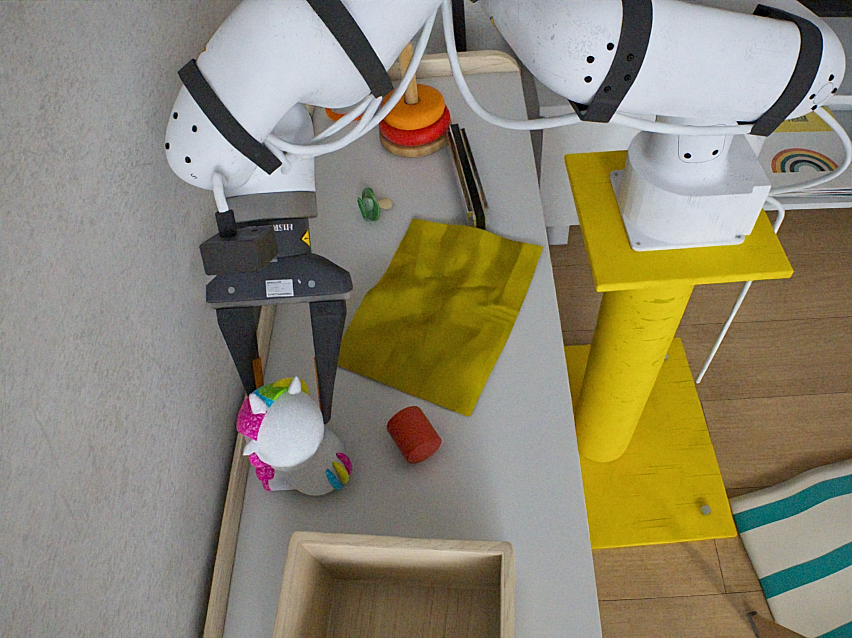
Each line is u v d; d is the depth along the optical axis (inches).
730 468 45.67
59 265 14.08
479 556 16.65
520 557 20.43
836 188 52.84
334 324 19.81
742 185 24.15
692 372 50.78
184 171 17.12
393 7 15.58
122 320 16.75
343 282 19.50
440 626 19.11
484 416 23.62
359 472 22.79
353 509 21.98
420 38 18.93
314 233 30.24
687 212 24.76
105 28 16.11
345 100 17.55
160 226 19.14
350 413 24.26
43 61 13.51
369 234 29.82
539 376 24.39
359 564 18.52
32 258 13.12
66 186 14.42
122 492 16.19
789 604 39.22
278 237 18.91
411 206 30.65
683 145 23.29
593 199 28.52
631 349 33.81
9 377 12.23
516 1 15.23
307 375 25.49
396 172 32.26
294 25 14.70
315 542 16.93
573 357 52.25
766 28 15.08
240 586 20.72
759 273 25.16
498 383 24.39
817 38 15.65
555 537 20.69
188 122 16.42
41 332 13.34
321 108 36.35
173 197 20.09
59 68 14.12
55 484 13.46
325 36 15.12
